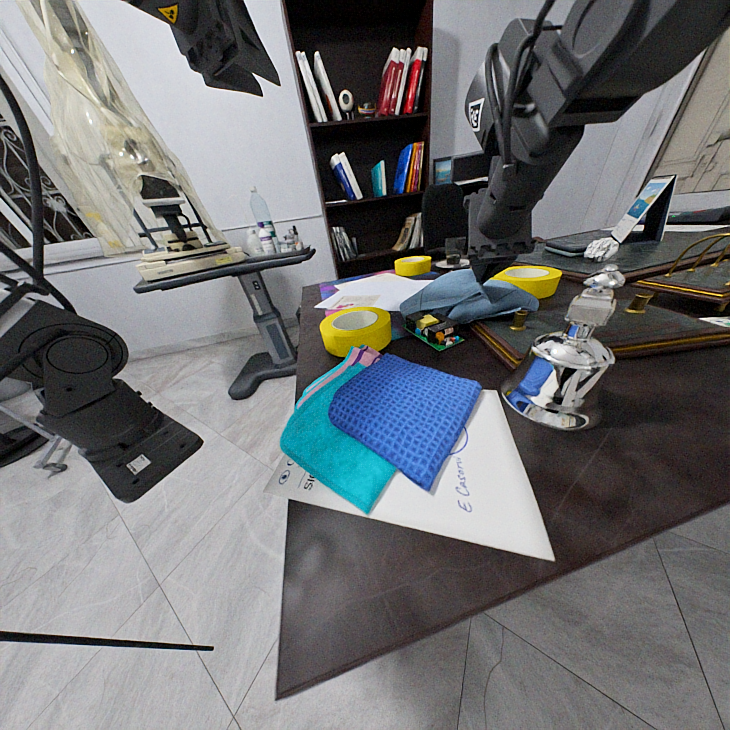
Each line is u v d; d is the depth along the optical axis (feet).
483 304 1.067
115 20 4.059
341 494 0.546
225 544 2.581
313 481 0.597
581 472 0.530
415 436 0.610
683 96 4.405
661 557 2.038
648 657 1.627
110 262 5.835
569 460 0.556
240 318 7.467
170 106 4.735
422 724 1.528
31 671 1.963
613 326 0.929
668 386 0.706
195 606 2.174
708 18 0.383
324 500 0.553
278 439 3.775
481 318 1.134
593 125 5.783
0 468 4.061
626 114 5.160
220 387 5.332
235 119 5.057
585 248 1.837
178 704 1.722
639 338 0.842
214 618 2.088
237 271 3.728
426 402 0.699
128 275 6.110
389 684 1.675
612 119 0.561
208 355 6.916
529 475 0.539
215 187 5.585
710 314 1.009
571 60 0.443
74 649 2.040
